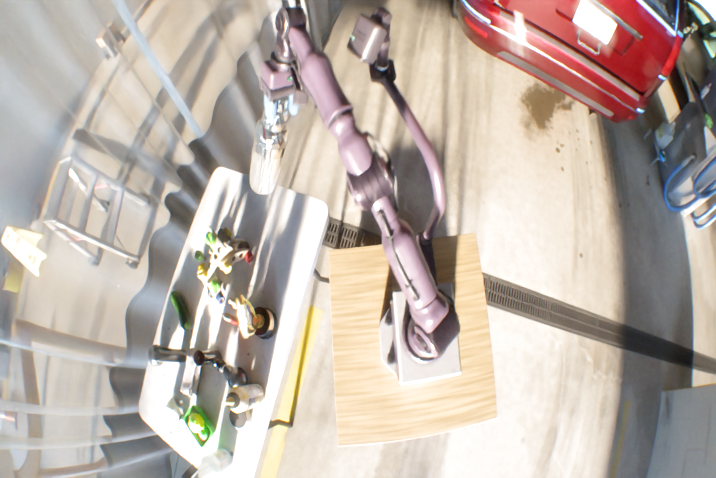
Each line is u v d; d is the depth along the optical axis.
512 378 1.426
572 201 1.724
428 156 0.561
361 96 2.115
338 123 0.448
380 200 0.476
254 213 1.049
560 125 1.934
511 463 1.261
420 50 2.244
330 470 1.366
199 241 1.034
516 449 1.285
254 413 0.831
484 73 2.132
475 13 1.571
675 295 1.337
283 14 0.454
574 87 1.513
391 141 1.969
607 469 1.080
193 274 0.994
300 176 1.938
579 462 1.162
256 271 0.980
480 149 1.904
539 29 1.445
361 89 2.138
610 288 1.490
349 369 0.856
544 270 1.600
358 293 0.927
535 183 1.792
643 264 1.490
